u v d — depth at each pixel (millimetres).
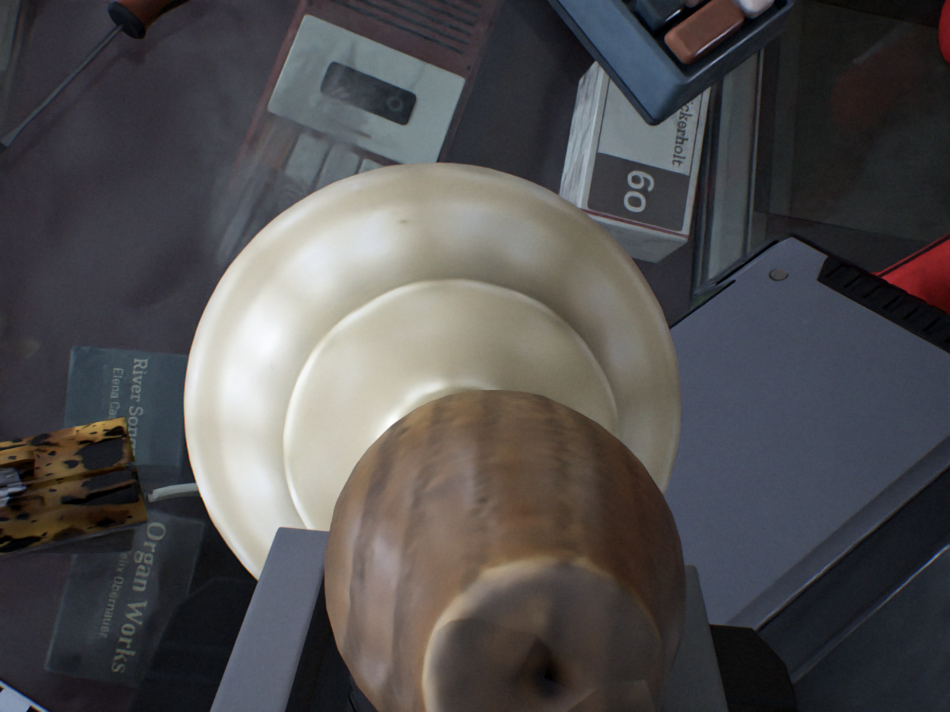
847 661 393
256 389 206
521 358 172
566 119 1122
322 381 173
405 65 1034
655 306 226
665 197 814
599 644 70
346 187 220
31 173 1016
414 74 1034
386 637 79
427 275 183
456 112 1038
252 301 215
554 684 71
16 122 1022
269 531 214
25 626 954
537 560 70
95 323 1005
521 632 70
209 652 107
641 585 75
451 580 73
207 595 114
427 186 218
